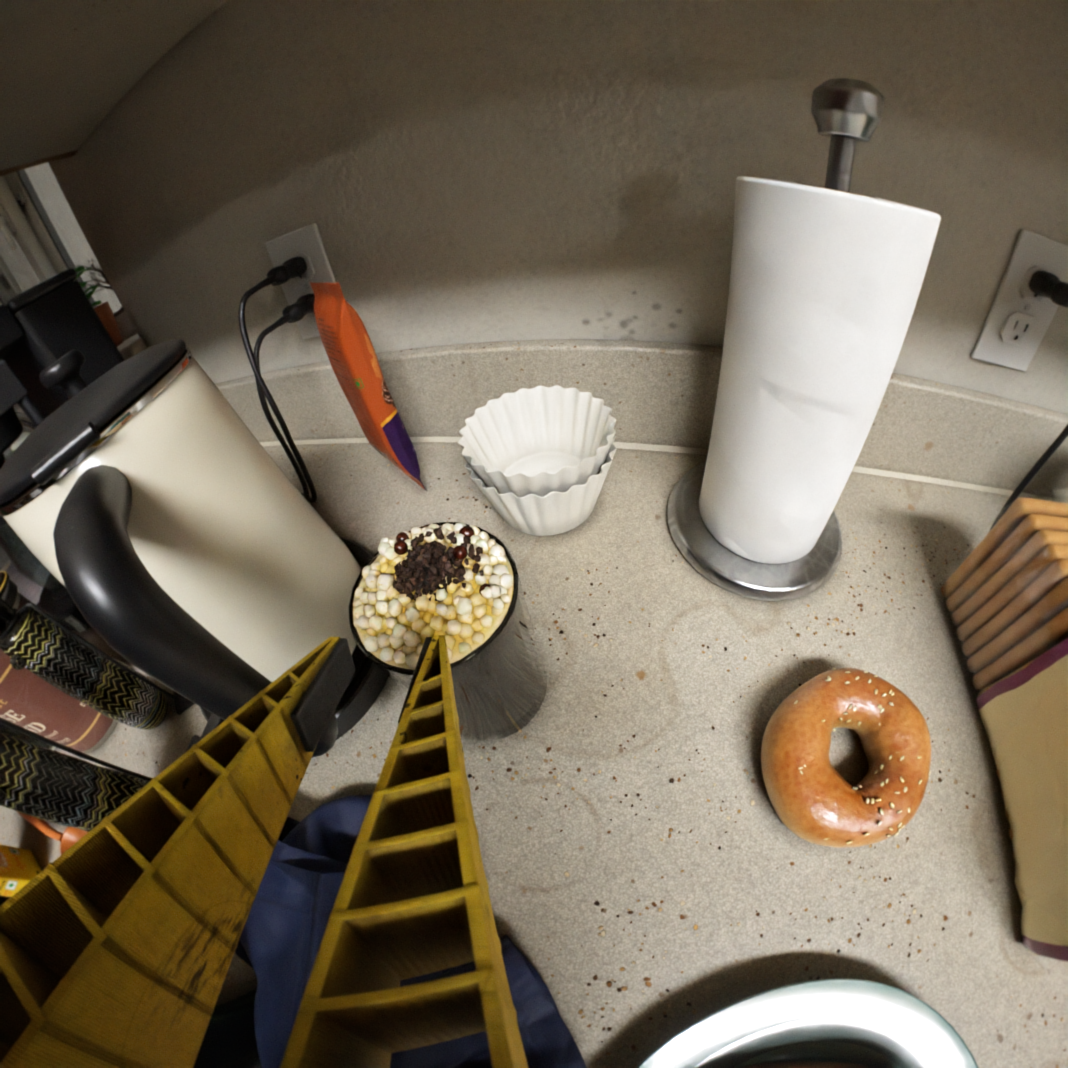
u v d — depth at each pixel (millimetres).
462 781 53
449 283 312
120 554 78
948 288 195
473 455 300
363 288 325
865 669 207
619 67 163
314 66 172
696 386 316
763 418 194
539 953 137
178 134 202
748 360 184
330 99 193
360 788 204
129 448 107
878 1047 66
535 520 296
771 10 112
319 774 210
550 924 147
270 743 60
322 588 211
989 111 100
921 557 251
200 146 214
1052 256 135
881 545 266
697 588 271
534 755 212
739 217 147
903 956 96
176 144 210
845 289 125
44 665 143
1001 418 229
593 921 146
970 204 147
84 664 169
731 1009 97
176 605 93
